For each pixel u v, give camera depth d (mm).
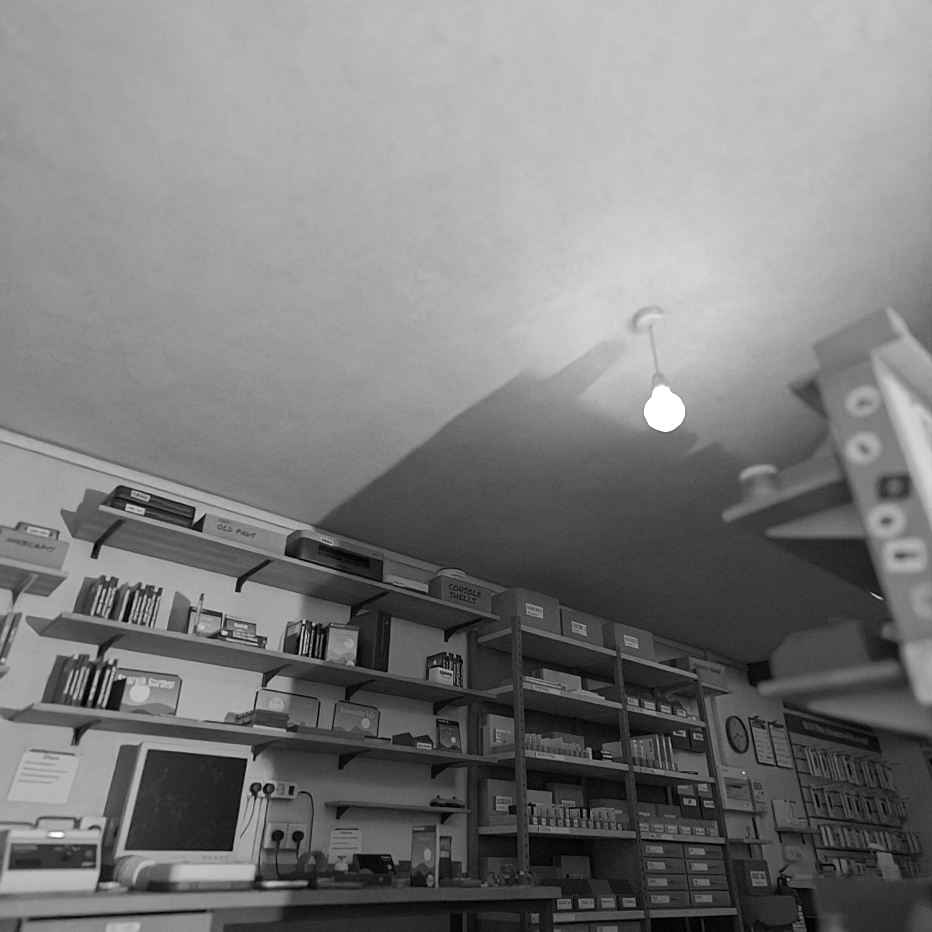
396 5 1308
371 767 3041
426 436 2610
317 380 2313
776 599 4158
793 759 5391
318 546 2923
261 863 2605
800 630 4688
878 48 1375
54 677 2400
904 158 1583
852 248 1808
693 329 2079
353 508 3146
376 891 2197
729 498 3029
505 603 3606
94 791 2352
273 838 2620
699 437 2601
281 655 2659
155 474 2884
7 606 2391
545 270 1877
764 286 1925
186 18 1333
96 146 1570
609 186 1645
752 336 2105
